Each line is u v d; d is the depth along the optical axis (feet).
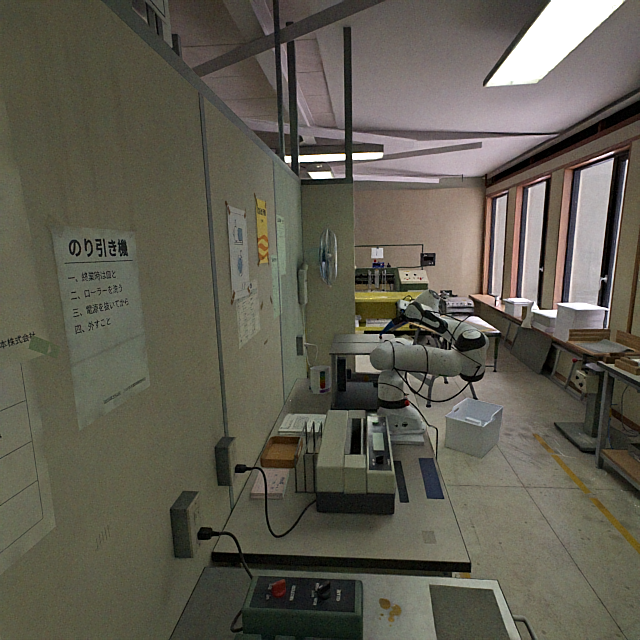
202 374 3.586
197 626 3.001
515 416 13.101
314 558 3.641
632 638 5.877
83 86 2.089
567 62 9.948
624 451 9.793
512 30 8.581
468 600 3.155
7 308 1.619
